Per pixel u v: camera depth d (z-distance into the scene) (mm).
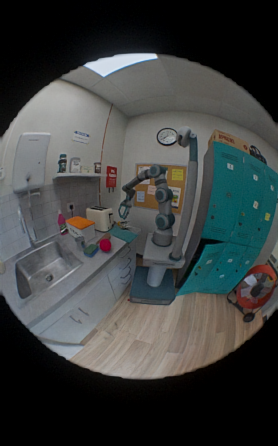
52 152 389
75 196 753
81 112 388
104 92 333
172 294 746
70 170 552
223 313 429
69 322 168
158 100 552
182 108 620
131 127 1063
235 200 502
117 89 328
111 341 284
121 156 1245
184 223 447
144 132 1028
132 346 261
